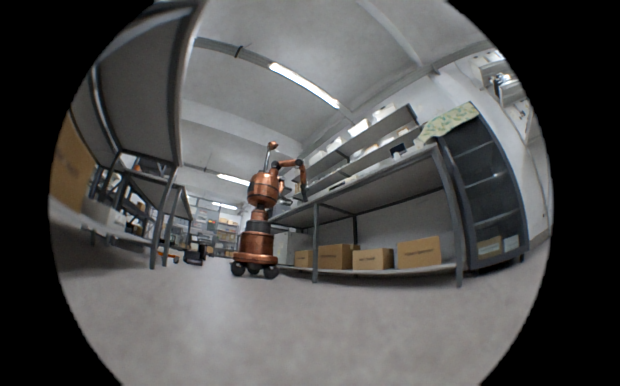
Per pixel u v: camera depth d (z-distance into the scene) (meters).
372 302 0.627
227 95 2.388
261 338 0.293
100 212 0.281
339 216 2.236
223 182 5.829
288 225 2.908
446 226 1.068
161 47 0.170
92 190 0.575
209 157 4.376
